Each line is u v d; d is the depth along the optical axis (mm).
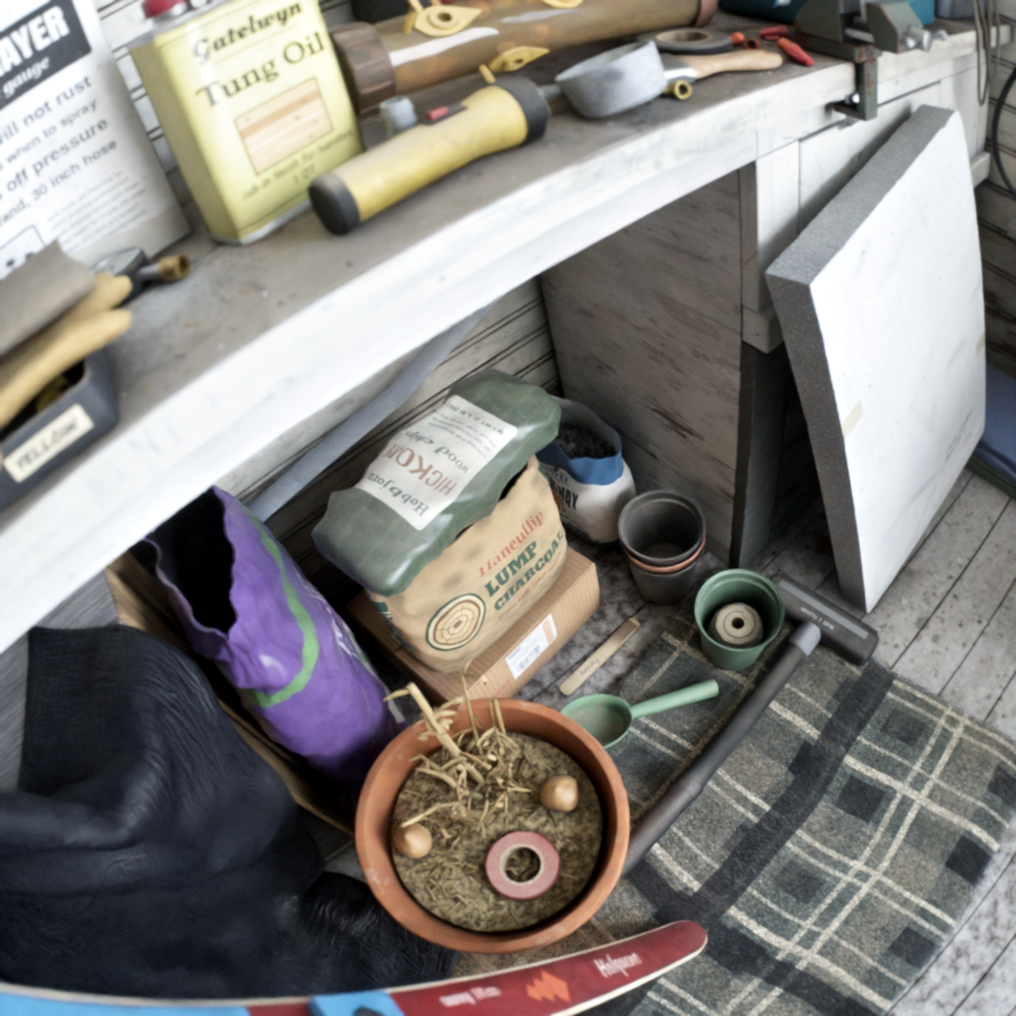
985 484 1008
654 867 775
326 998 269
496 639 909
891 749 790
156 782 470
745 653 849
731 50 488
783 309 584
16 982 389
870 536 802
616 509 1018
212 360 326
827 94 481
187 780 541
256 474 886
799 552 1019
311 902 793
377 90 431
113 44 476
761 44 520
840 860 719
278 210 408
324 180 351
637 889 762
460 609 805
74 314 308
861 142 614
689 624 975
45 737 508
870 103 504
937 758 761
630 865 758
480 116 381
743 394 762
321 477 956
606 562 1084
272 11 329
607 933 733
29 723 521
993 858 652
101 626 579
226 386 331
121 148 381
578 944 730
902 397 713
